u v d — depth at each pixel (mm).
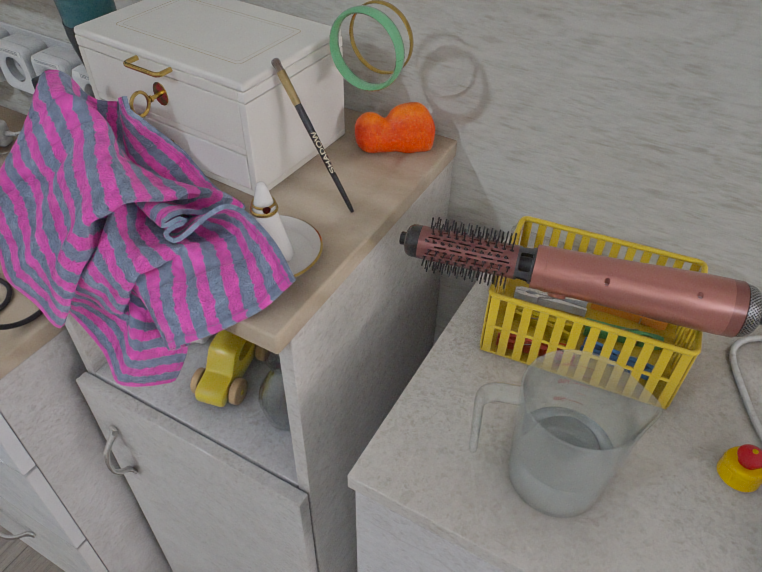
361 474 513
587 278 518
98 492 986
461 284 865
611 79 600
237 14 664
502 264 538
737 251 641
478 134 708
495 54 642
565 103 636
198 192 578
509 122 680
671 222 657
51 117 587
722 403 570
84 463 933
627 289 511
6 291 820
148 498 987
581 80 614
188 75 581
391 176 664
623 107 610
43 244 569
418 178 662
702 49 547
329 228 599
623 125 621
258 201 516
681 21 542
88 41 634
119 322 617
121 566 1116
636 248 608
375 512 532
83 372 865
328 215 614
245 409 779
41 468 860
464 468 518
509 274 542
